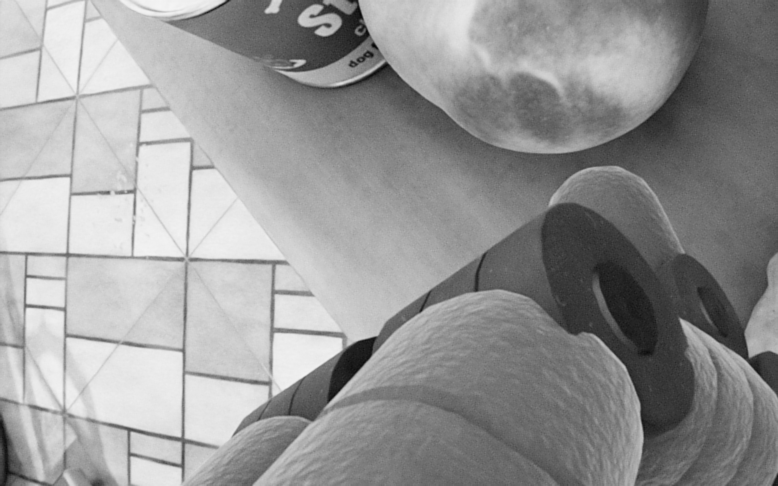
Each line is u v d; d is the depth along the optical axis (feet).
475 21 0.541
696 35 0.568
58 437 5.073
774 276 0.580
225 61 0.966
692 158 0.706
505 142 0.622
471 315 0.182
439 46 0.574
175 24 0.665
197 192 4.575
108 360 4.863
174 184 4.664
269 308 4.295
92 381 4.927
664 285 0.386
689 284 0.393
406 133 0.845
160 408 4.638
